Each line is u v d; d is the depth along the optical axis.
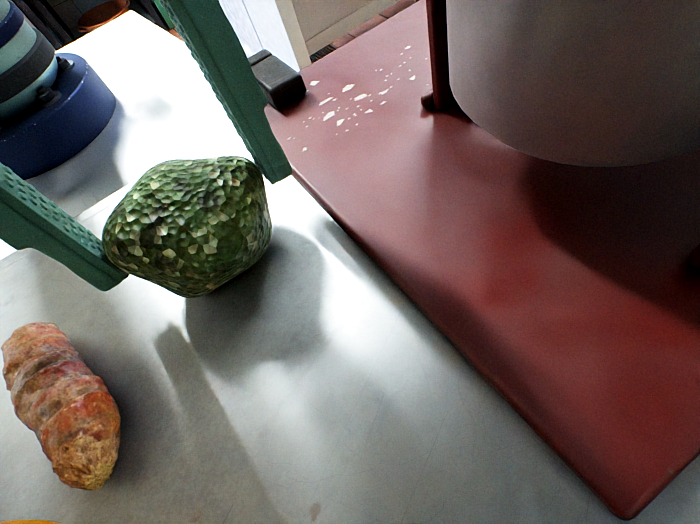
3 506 0.151
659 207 0.153
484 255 0.157
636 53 0.092
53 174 0.434
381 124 0.212
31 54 0.406
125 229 0.144
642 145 0.112
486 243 0.160
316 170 0.203
